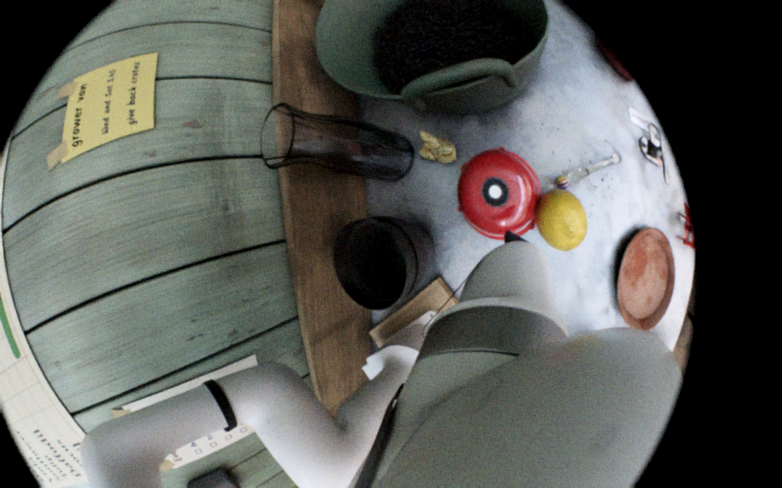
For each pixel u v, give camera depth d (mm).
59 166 66
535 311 57
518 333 55
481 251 254
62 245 94
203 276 226
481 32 110
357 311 403
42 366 66
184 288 211
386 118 282
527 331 54
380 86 226
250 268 268
